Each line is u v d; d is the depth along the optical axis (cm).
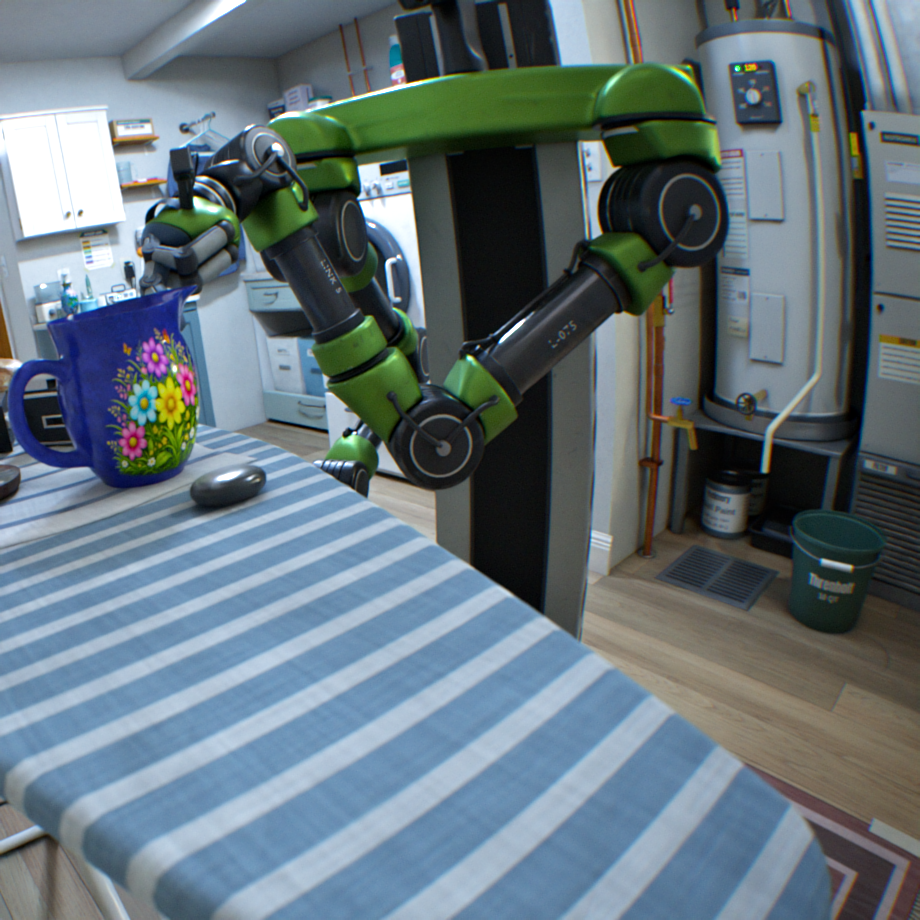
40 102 313.2
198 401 48.1
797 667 128.6
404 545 33.1
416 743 20.3
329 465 96.8
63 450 63.6
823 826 88.6
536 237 80.4
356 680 23.9
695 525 204.7
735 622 151.6
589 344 82.2
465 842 16.3
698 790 15.3
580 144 74.1
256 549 35.8
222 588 32.4
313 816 18.5
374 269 90.4
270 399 415.6
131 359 43.8
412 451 70.3
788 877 11.8
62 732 24.2
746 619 151.3
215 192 59.8
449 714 21.1
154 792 20.6
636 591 177.4
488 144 74.5
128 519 43.4
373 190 241.7
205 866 17.5
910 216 99.4
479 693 21.7
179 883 17.4
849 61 119.5
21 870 130.5
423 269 92.1
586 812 16.0
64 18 254.3
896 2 70.4
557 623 101.1
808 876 11.6
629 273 58.6
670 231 55.3
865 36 84.7
